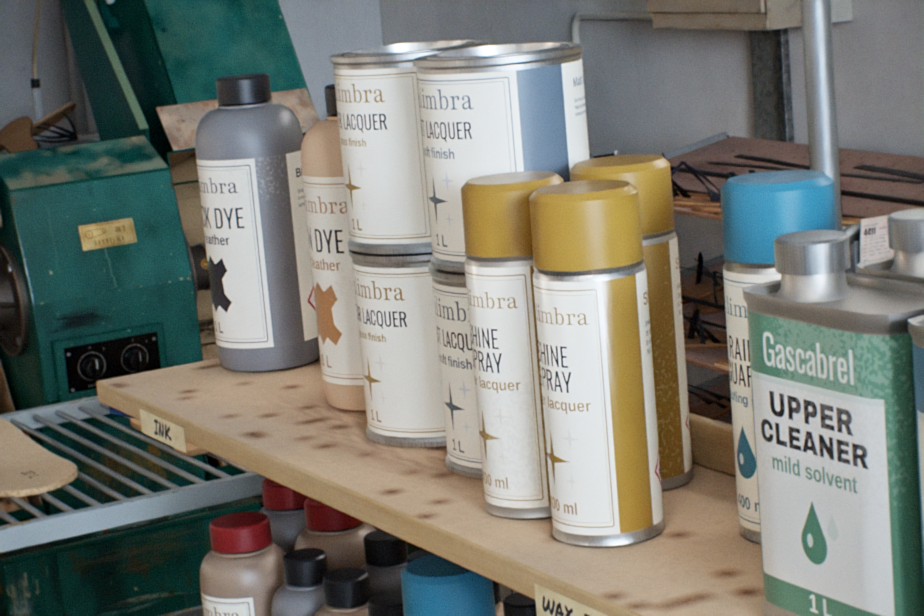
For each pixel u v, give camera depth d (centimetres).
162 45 440.9
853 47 444.7
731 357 119.2
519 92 132.9
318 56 624.3
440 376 146.7
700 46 495.6
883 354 96.8
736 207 116.5
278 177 173.7
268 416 161.1
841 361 98.8
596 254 118.5
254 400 166.8
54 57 586.2
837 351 98.9
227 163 173.0
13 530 184.7
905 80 432.4
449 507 132.6
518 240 125.1
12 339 421.4
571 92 135.0
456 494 135.4
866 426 98.1
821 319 99.5
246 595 169.3
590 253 118.5
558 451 121.8
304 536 175.0
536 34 557.5
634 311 119.9
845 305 101.5
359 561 173.6
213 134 173.2
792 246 102.8
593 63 536.2
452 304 137.2
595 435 120.3
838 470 100.3
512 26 567.4
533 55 132.6
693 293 431.9
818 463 101.6
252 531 169.9
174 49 441.6
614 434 120.4
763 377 104.3
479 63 132.4
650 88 516.2
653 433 122.1
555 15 547.9
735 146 439.2
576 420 120.5
